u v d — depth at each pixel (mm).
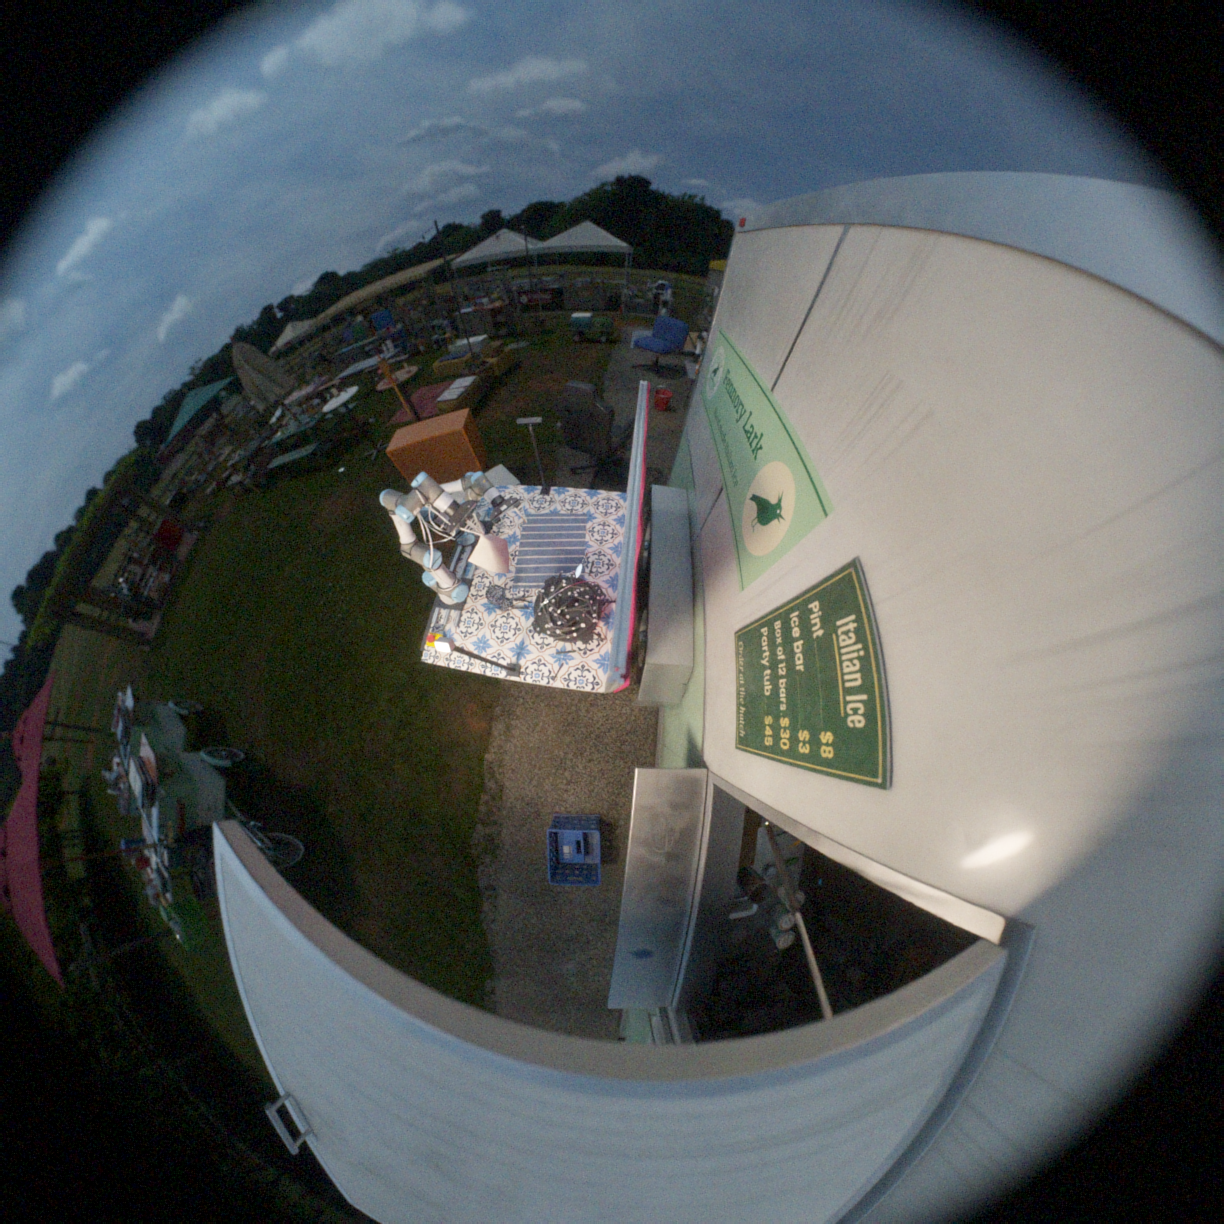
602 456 2166
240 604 1921
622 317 5779
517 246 3894
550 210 23826
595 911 1289
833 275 240
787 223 263
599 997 924
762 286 509
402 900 1136
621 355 4209
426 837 1401
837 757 341
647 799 839
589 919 1258
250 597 1952
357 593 2082
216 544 2302
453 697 1835
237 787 1101
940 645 206
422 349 4634
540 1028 712
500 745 1734
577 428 1941
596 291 5430
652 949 587
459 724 1765
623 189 14658
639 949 587
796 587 554
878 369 245
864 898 800
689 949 555
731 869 693
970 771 128
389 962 811
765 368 620
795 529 554
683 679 1304
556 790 1643
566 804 1609
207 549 2254
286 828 1129
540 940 1151
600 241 3927
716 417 1096
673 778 870
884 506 302
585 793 1646
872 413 289
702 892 659
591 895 1343
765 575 700
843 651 380
